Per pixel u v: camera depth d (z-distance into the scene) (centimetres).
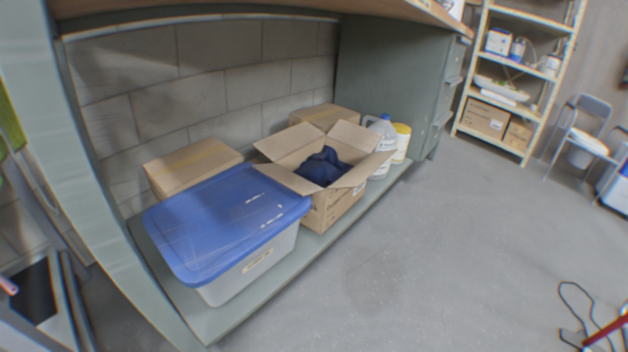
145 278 24.5
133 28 59.6
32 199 47.2
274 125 132.6
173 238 52.1
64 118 13.0
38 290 43.9
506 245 101.4
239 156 83.6
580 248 96.8
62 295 45.6
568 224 114.3
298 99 138.4
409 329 70.4
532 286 80.5
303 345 65.6
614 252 91.7
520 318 69.1
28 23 8.6
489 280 85.2
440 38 95.4
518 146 173.3
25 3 7.9
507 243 102.5
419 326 71.1
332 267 91.2
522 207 127.5
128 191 81.5
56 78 11.5
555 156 146.0
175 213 58.8
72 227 66.2
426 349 64.1
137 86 69.7
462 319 72.0
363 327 71.4
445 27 85.6
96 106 61.0
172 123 86.6
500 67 188.0
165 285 61.0
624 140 127.3
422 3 46.1
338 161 98.9
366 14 105.1
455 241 104.0
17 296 40.1
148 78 71.6
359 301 79.5
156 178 69.6
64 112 12.9
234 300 60.9
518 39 165.4
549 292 76.7
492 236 106.7
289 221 60.5
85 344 39.0
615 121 129.0
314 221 82.2
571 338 56.9
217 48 87.2
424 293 82.0
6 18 7.4
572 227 111.9
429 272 89.9
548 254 95.0
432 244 102.5
